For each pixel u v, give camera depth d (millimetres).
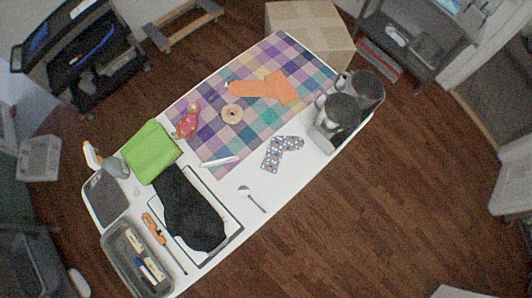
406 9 1617
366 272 1331
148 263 676
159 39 1731
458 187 1516
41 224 1329
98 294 1203
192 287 1286
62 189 1448
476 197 1484
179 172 749
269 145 817
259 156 818
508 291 1131
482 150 1627
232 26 1969
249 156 817
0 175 1086
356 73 736
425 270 1314
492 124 1724
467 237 1377
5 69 1947
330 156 822
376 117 1695
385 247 1384
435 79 1848
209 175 792
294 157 819
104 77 1593
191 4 1918
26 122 1641
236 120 834
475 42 944
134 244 694
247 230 736
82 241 1329
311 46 1259
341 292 1290
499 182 1481
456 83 1707
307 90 906
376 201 1488
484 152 1620
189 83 1761
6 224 766
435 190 1511
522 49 2321
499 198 1345
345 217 1454
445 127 1688
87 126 1632
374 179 1539
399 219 1445
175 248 707
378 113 1707
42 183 1449
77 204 1419
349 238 1409
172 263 689
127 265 664
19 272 815
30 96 1748
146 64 1707
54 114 1670
